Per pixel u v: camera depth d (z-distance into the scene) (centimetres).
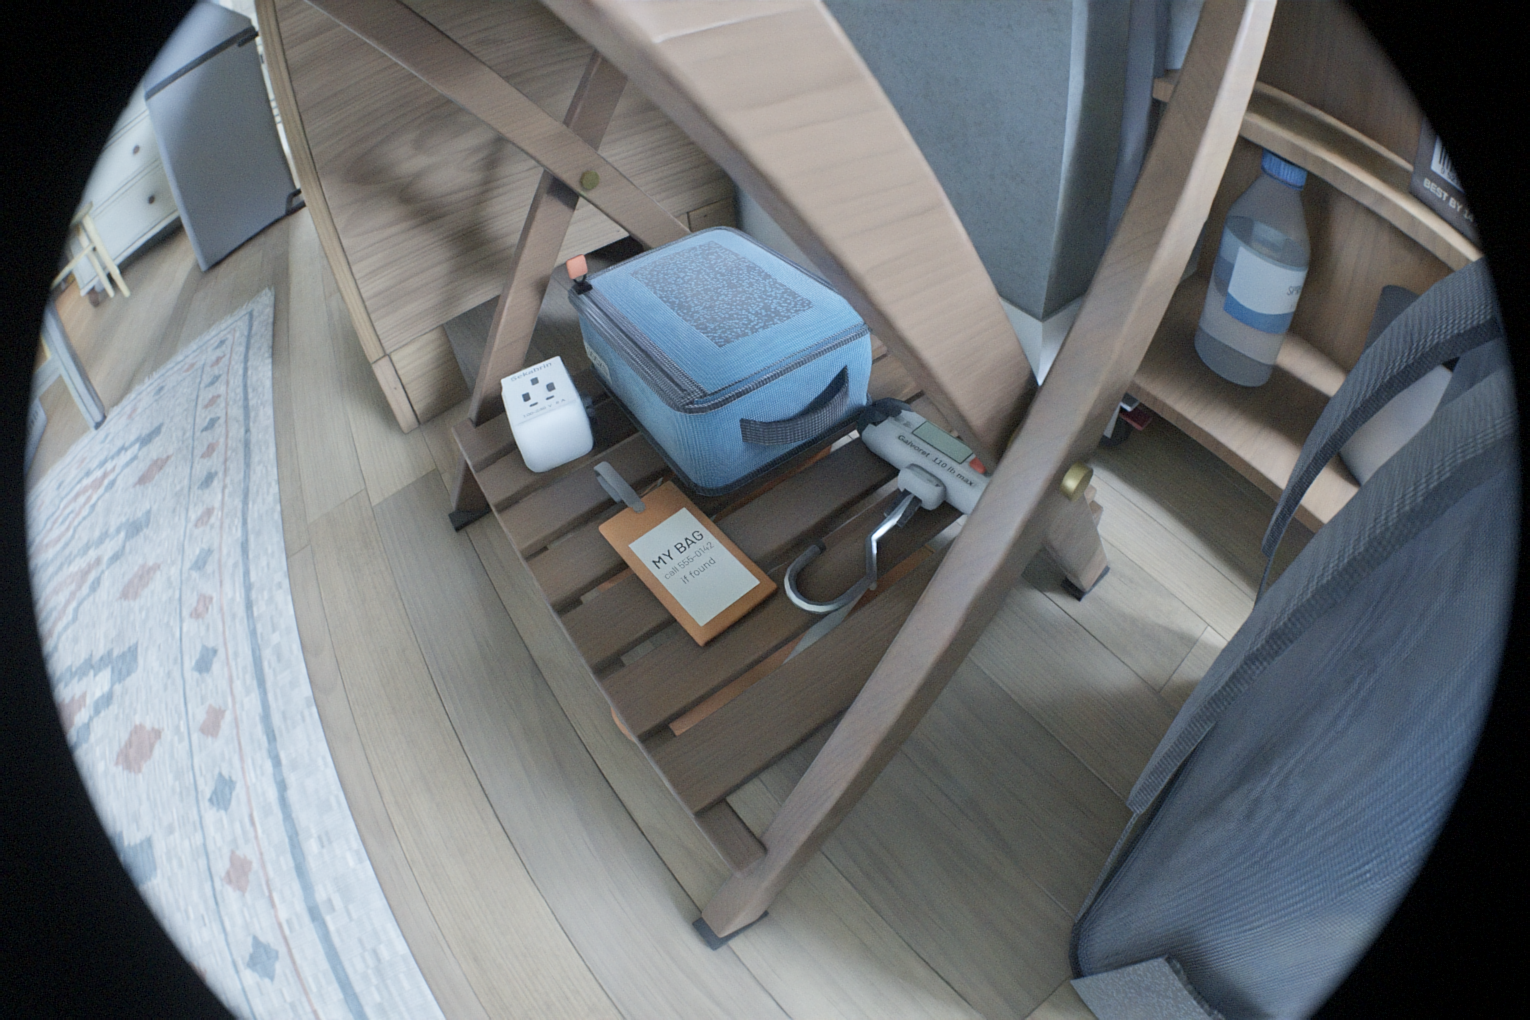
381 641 50.6
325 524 60.6
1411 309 17.6
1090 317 20.1
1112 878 33.6
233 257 133.4
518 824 40.1
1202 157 16.8
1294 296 43.6
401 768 42.7
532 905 36.1
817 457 59.2
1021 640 47.3
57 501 70.6
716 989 32.3
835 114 11.4
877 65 52.9
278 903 33.0
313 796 39.9
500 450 49.6
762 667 46.2
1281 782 19.0
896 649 25.5
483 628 51.3
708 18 8.8
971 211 54.4
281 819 38.1
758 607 38.5
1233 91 16.0
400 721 45.5
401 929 33.9
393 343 62.2
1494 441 8.5
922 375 19.1
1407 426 35.1
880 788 41.0
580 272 47.2
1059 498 23.1
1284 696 25.9
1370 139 37.0
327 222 50.3
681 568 39.6
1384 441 38.0
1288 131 30.8
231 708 44.7
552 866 38.1
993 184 50.8
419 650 50.0
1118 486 56.4
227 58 102.3
